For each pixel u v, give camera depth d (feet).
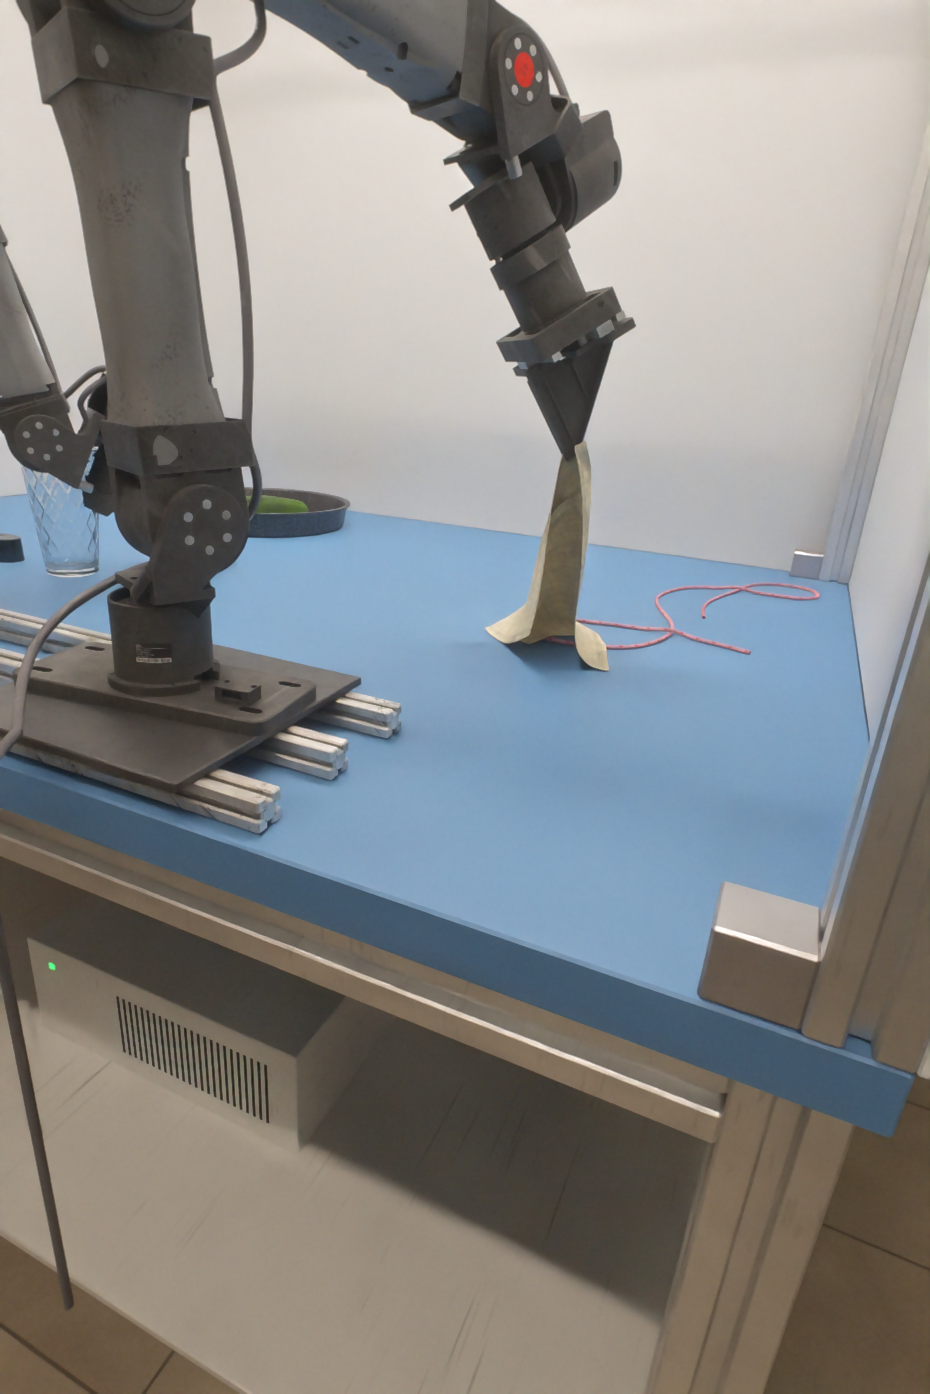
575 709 1.948
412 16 1.476
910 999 0.899
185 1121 3.136
